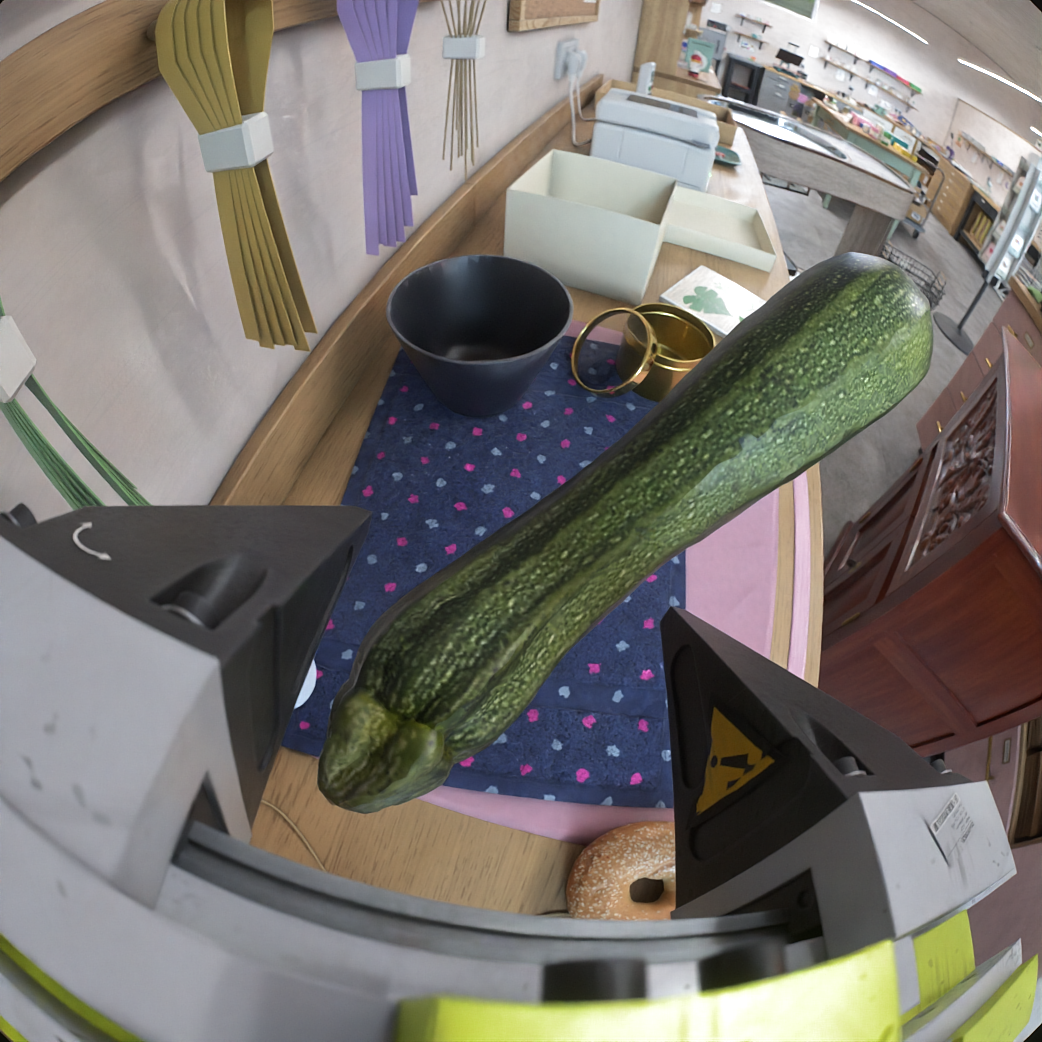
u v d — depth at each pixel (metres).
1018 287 0.873
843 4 2.700
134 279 0.171
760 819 0.056
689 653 0.093
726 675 0.077
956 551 0.521
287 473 0.350
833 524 1.450
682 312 0.414
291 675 0.062
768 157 1.132
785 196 2.878
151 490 0.232
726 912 0.051
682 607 0.329
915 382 0.088
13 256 0.095
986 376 0.736
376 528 0.346
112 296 0.162
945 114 3.343
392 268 0.410
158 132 0.136
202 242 0.206
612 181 0.509
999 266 1.635
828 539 1.421
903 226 3.196
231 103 0.117
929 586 0.559
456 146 0.455
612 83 0.998
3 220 0.080
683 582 0.338
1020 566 0.406
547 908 0.234
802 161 1.113
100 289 0.153
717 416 0.088
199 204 0.190
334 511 0.089
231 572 0.053
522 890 0.239
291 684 0.067
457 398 0.361
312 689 0.285
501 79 0.478
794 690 0.075
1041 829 0.475
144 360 0.199
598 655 0.311
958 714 0.595
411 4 0.167
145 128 0.127
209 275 0.223
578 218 0.429
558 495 0.097
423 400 0.405
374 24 0.165
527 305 0.385
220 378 0.266
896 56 3.014
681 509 0.090
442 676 0.081
